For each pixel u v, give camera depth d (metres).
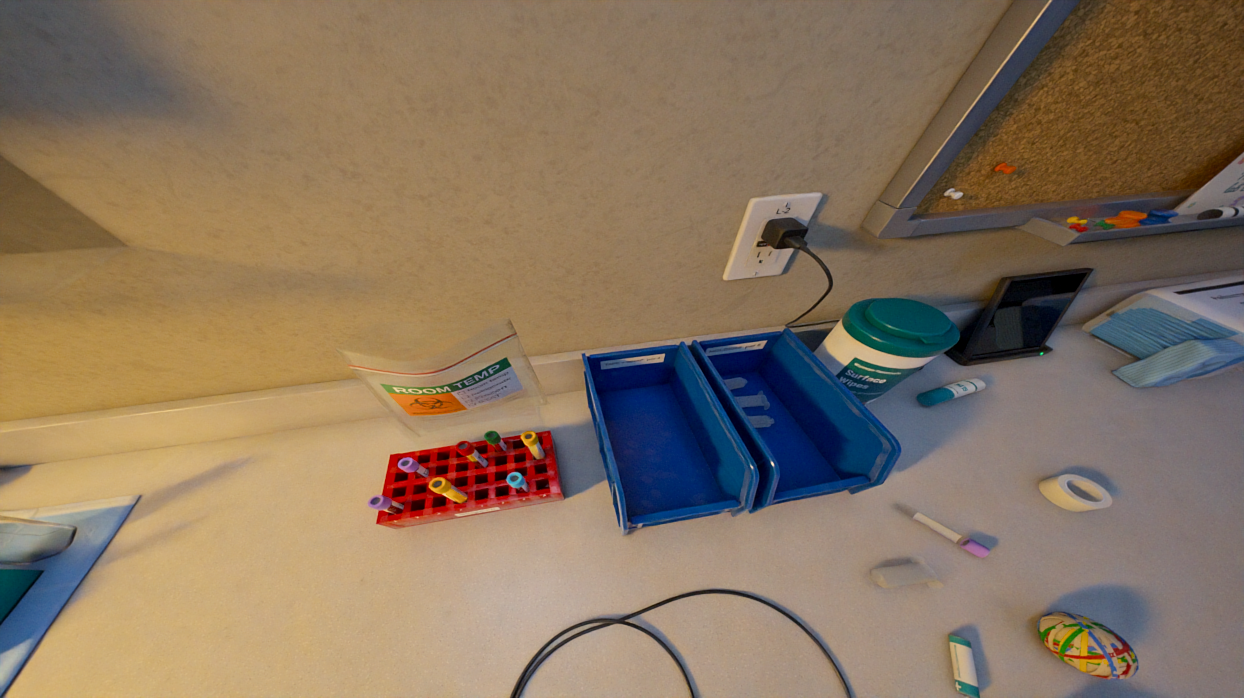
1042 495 0.432
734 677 0.319
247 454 0.491
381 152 0.255
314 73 0.214
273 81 0.214
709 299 0.454
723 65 0.245
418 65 0.219
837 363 0.465
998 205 0.382
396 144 0.252
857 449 0.408
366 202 0.283
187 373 0.411
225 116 0.224
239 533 0.416
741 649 0.333
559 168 0.285
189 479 0.466
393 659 0.332
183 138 0.230
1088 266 0.534
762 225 0.360
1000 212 0.375
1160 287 0.590
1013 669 0.320
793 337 0.475
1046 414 0.516
